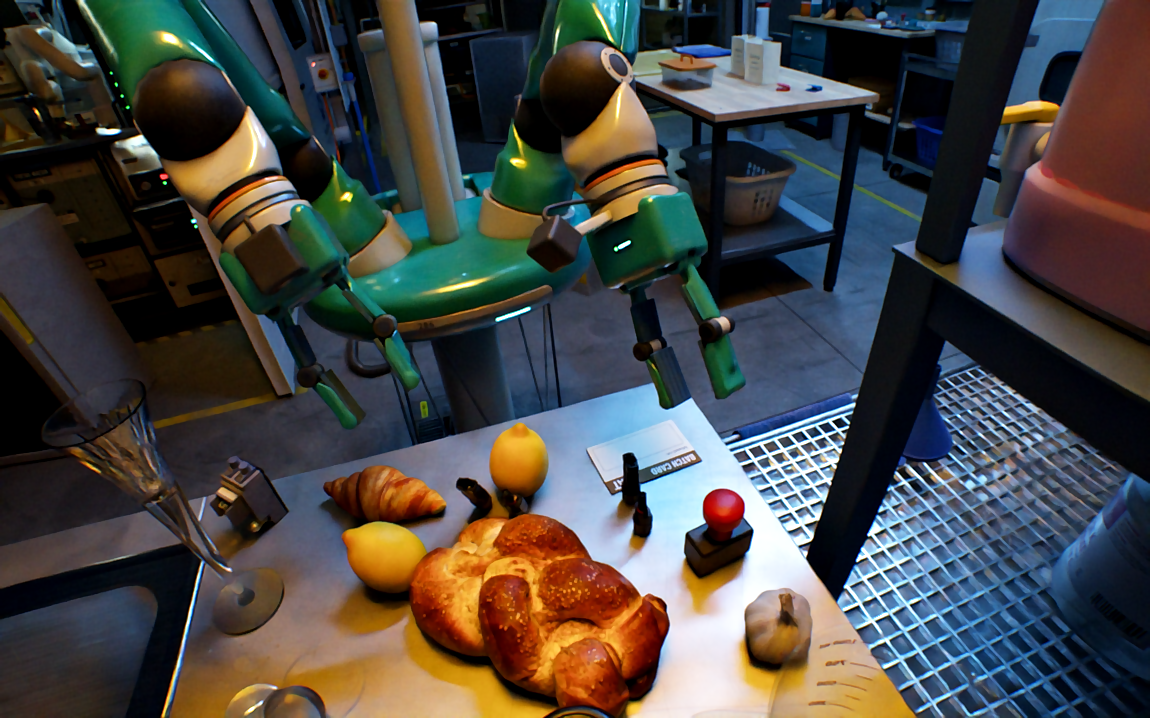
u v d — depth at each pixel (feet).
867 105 12.430
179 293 9.049
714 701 1.285
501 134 15.265
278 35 9.952
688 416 2.120
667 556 1.643
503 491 1.684
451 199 2.892
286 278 1.115
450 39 17.759
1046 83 7.127
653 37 22.484
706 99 6.401
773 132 14.294
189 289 9.058
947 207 1.003
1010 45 0.814
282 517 1.869
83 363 6.224
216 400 7.140
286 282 1.122
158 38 1.125
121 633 1.767
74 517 5.602
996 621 1.872
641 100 18.341
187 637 1.510
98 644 1.764
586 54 1.243
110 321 6.814
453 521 1.818
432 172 2.747
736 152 8.455
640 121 1.257
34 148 7.266
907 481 2.300
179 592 1.632
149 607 1.737
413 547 1.561
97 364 6.457
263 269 1.102
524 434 1.770
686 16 16.118
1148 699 1.528
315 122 11.476
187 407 7.066
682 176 9.434
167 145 1.108
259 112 2.140
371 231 2.733
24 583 1.683
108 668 1.835
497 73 14.258
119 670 1.856
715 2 17.453
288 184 1.213
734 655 1.374
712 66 6.734
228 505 1.726
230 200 1.121
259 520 1.781
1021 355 0.895
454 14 52.260
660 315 7.833
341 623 1.537
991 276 1.001
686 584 1.560
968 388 2.732
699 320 1.255
